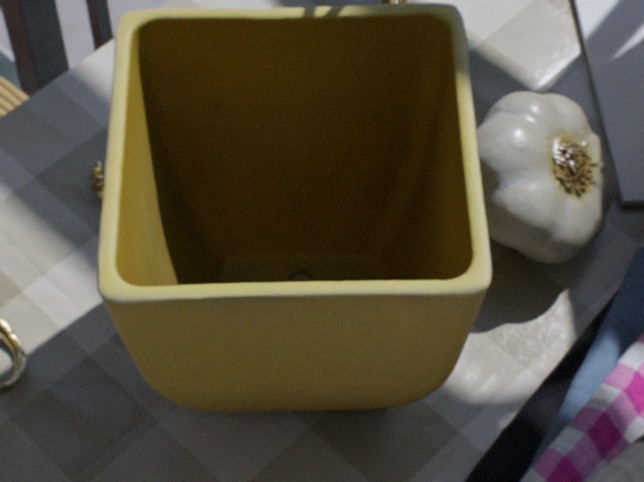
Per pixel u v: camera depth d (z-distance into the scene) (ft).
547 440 1.251
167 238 1.272
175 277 1.277
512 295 1.378
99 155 1.470
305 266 1.377
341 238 1.374
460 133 1.111
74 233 1.416
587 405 1.234
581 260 1.401
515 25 1.575
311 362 1.126
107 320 1.359
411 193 1.335
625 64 1.529
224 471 1.272
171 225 1.291
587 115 1.504
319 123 1.284
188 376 1.144
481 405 1.311
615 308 1.314
